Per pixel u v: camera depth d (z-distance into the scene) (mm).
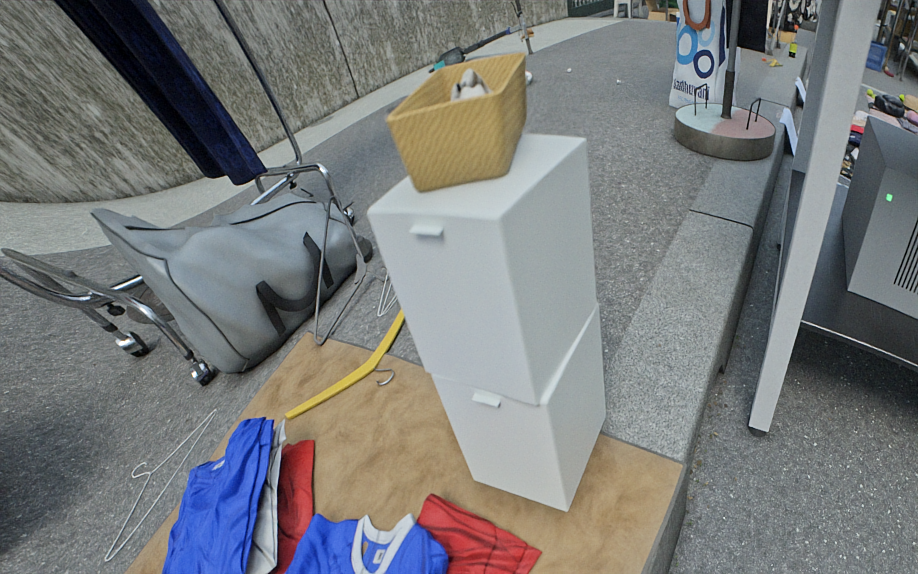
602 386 724
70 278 742
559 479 632
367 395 819
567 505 685
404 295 451
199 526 553
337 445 761
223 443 778
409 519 621
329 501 703
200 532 547
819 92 925
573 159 423
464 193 369
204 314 702
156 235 642
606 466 736
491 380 510
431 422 781
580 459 698
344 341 908
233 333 773
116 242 627
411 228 375
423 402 805
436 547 589
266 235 788
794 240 614
